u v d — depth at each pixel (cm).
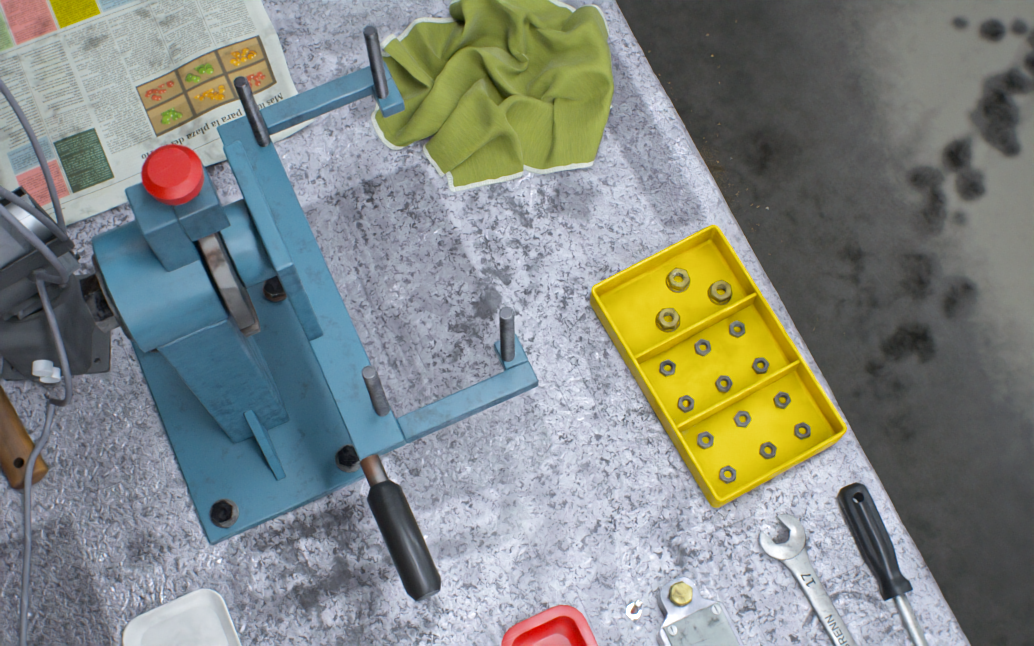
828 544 112.3
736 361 116.8
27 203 93.5
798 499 113.4
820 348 212.0
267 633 110.1
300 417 114.5
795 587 111.2
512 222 121.3
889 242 217.5
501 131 120.1
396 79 125.6
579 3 128.2
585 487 113.8
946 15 230.4
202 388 99.0
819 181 220.9
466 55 123.1
